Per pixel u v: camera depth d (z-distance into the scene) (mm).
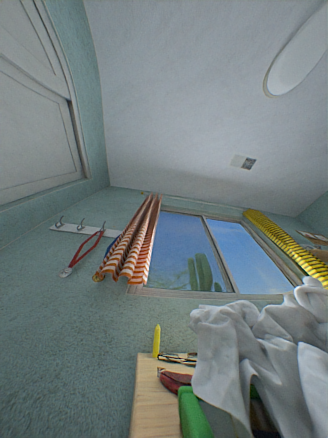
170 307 435
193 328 169
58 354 267
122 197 1286
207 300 481
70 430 200
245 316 193
